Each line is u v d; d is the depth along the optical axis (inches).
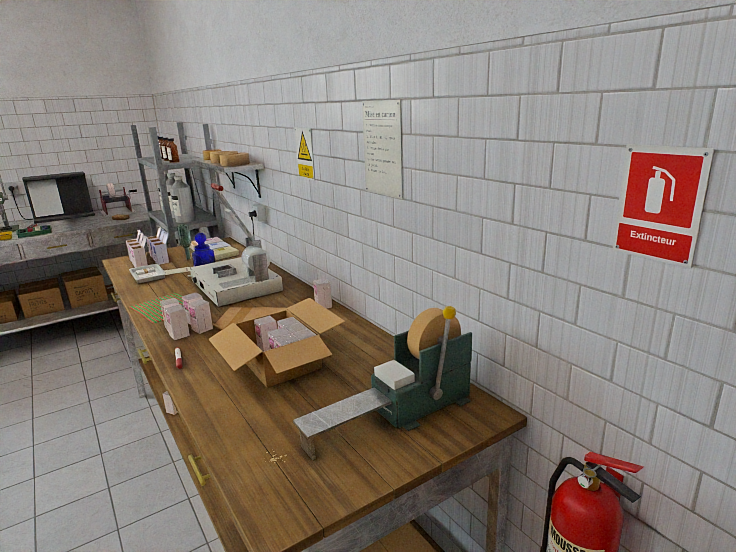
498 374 54.00
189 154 143.02
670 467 39.54
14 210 153.93
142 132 167.96
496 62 45.06
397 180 61.31
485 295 52.97
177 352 66.05
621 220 38.23
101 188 165.56
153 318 78.44
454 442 47.75
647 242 36.91
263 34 84.45
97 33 153.79
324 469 44.93
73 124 156.54
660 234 35.99
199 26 111.11
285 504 41.19
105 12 153.51
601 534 39.93
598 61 37.19
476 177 50.35
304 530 38.62
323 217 80.86
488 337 54.03
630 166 36.73
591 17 36.89
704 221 33.53
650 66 34.22
